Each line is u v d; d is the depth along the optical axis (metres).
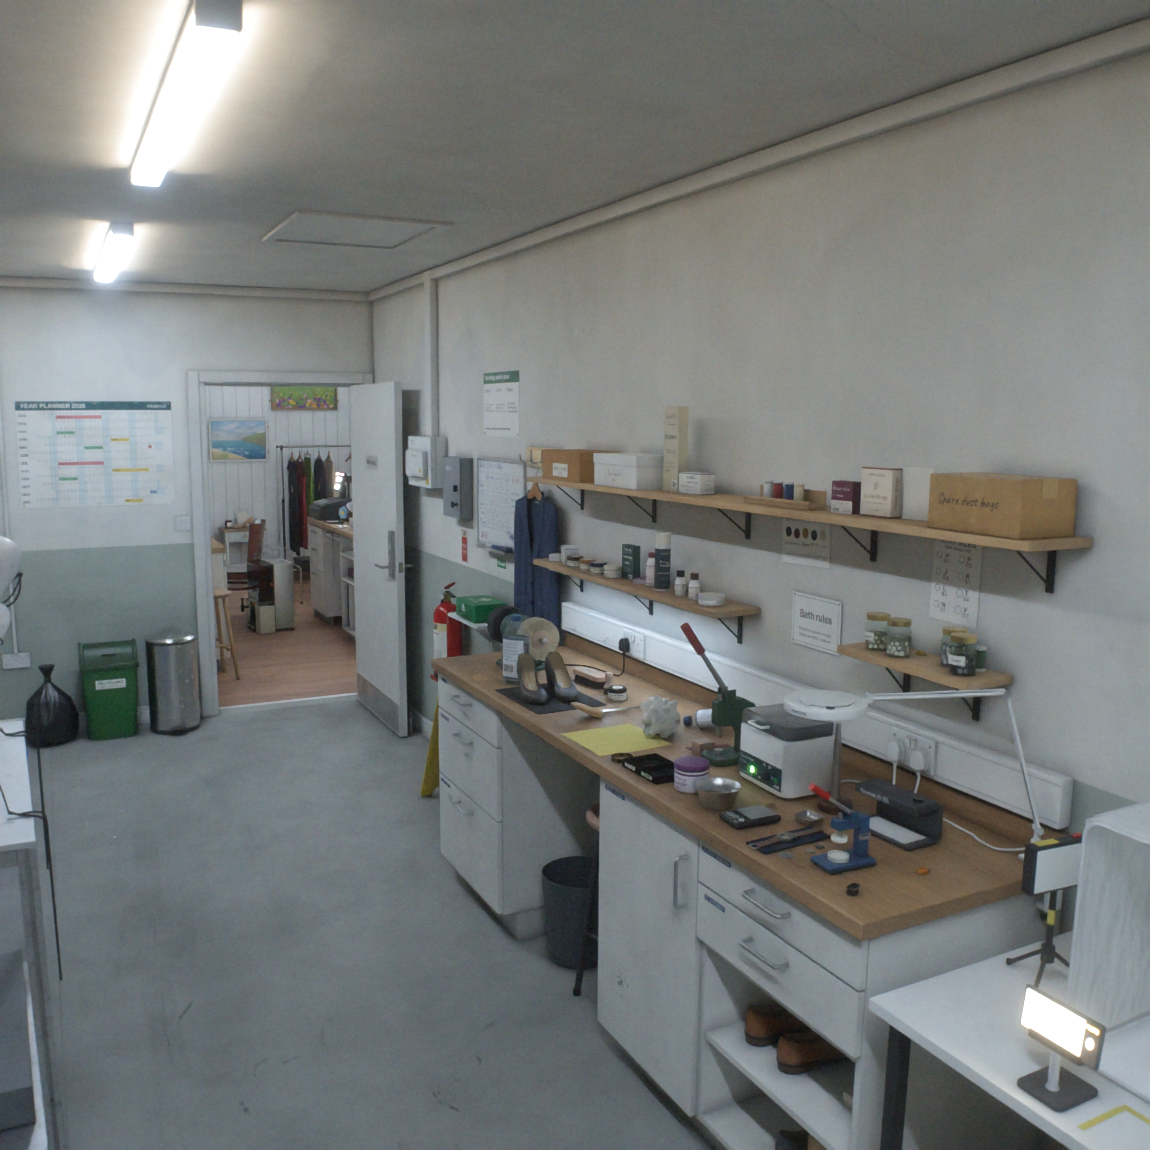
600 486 3.648
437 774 5.158
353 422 6.607
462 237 4.547
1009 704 2.184
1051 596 2.259
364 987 3.416
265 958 3.590
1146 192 1.995
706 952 2.543
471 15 1.994
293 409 11.799
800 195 2.917
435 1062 3.014
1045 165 2.198
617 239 3.840
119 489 6.112
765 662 3.197
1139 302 2.027
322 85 2.424
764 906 2.232
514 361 4.726
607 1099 2.851
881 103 2.534
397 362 6.243
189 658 6.142
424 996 3.367
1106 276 2.088
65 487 5.980
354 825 4.792
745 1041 2.533
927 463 2.561
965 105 2.360
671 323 3.552
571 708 3.430
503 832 3.678
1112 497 2.111
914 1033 1.831
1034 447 2.276
